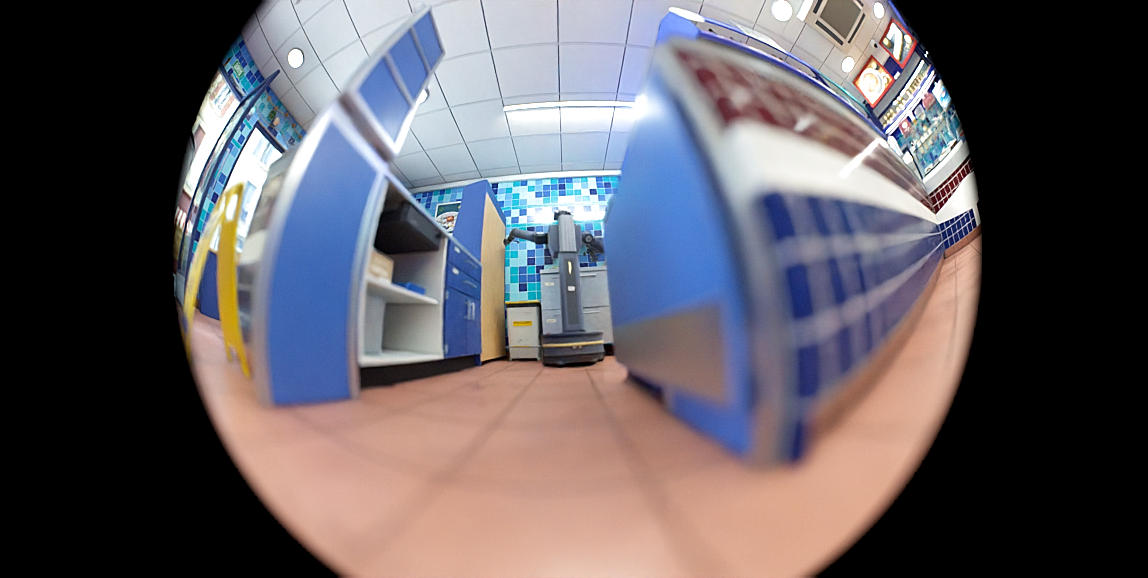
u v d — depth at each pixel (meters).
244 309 0.265
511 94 2.191
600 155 3.271
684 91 0.376
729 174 0.308
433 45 0.917
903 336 0.206
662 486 0.221
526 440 0.429
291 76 0.845
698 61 0.358
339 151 0.500
